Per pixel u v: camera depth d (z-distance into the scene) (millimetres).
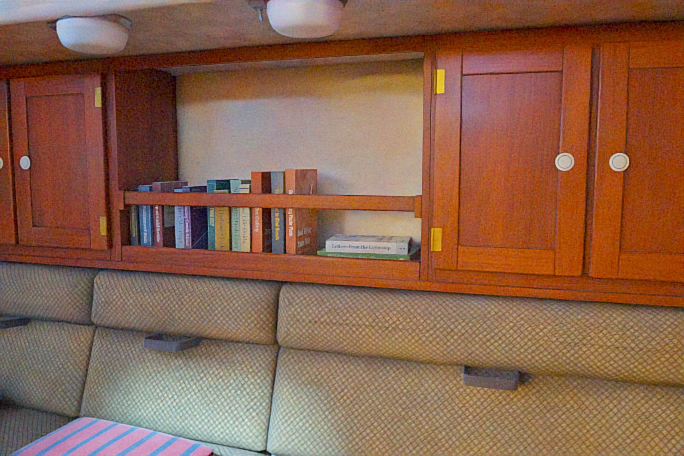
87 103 1241
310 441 1072
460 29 989
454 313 1027
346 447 1051
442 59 1001
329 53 1080
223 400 1144
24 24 940
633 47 907
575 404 968
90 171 1258
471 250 1022
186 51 1182
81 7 839
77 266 1359
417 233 1306
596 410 955
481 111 995
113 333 1281
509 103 980
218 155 1477
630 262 944
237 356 1173
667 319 934
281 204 1149
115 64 1228
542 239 987
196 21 935
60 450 984
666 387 948
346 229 1369
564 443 949
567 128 951
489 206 1009
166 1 799
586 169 949
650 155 921
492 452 977
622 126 925
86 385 1259
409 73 1274
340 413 1070
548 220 981
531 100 968
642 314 951
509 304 1018
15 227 1350
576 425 955
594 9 851
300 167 1396
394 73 1286
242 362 1163
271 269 1167
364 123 1324
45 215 1317
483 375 1033
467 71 991
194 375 1177
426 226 1059
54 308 1290
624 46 911
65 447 994
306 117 1376
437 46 1018
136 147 1319
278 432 1099
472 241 1024
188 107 1496
